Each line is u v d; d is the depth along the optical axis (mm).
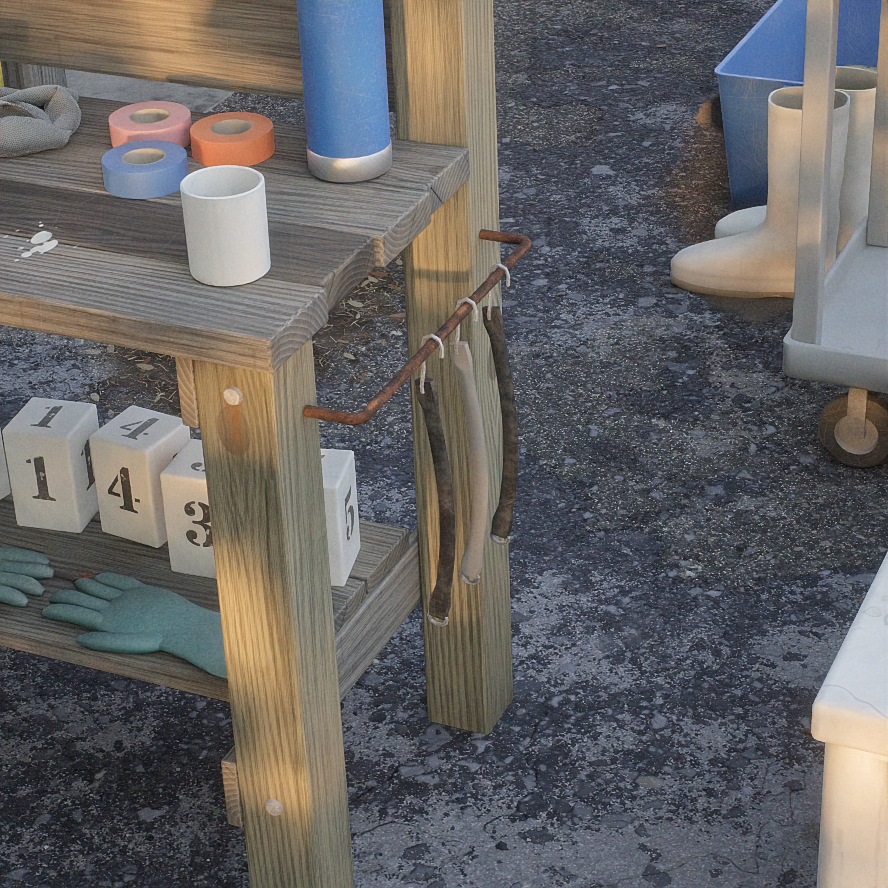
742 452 3449
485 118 2479
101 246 2250
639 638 3027
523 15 5257
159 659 2513
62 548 2726
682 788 2746
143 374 3754
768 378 3654
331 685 2361
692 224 4192
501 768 2794
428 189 2352
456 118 2431
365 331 3860
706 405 3583
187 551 2643
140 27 2621
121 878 2642
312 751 2345
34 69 4359
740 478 3382
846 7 4633
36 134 2455
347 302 3962
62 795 2782
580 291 3963
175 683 2498
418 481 2700
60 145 2468
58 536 2750
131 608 2556
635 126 4627
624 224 4204
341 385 3692
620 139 4569
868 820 2046
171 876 2641
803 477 3377
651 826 2685
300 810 2373
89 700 2954
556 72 4920
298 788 2358
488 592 2761
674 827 2682
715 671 2954
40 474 2722
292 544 2210
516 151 4536
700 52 4993
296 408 2163
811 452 3441
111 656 2523
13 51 2716
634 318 3862
